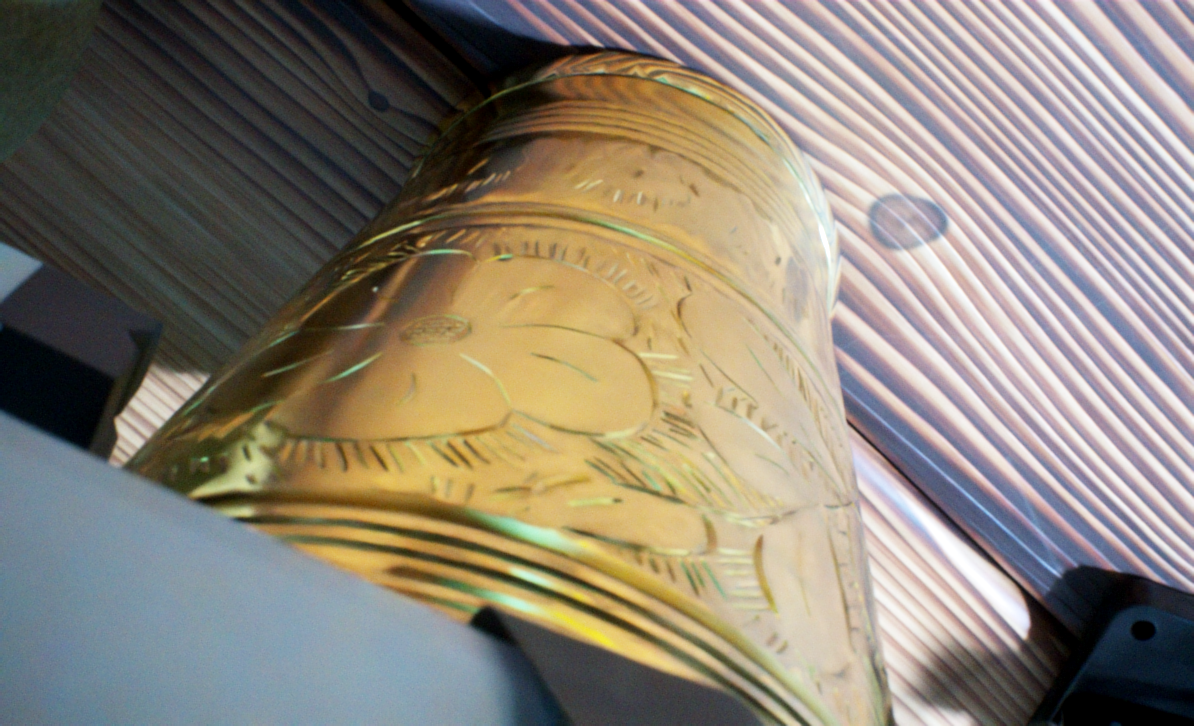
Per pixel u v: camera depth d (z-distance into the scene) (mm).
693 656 123
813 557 151
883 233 241
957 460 257
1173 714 266
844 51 229
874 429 257
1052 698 272
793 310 195
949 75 228
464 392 144
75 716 61
